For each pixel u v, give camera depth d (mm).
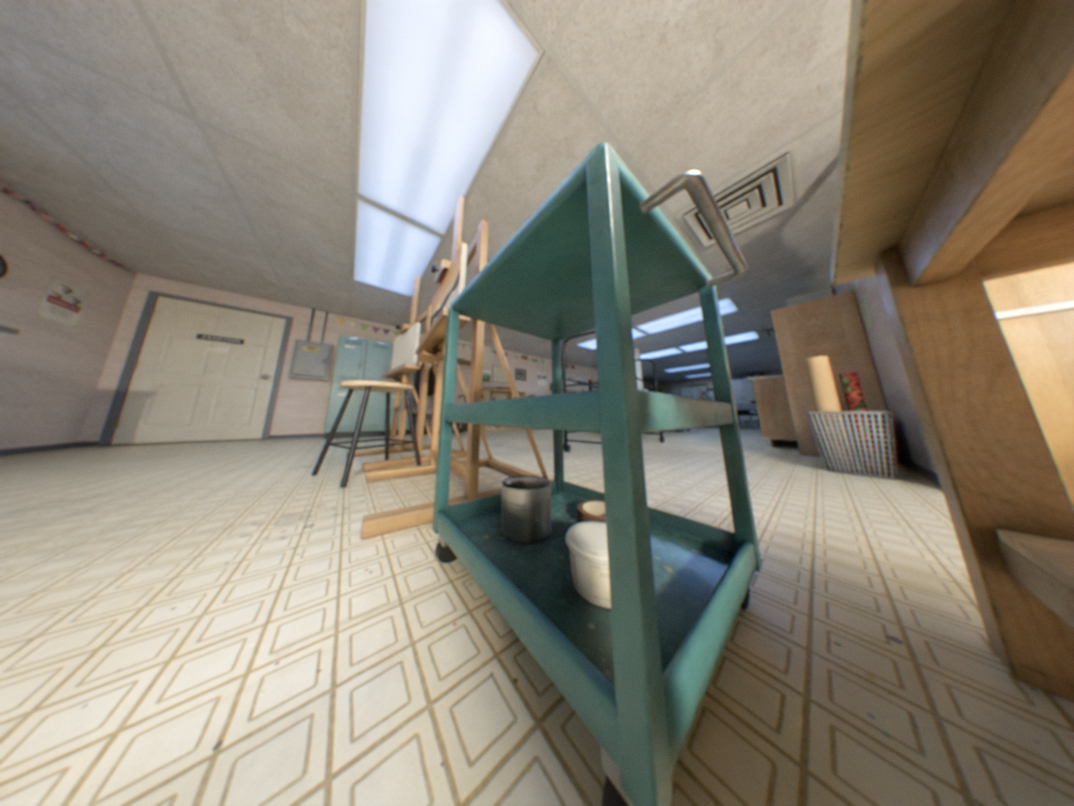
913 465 1193
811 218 1663
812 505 735
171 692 237
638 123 1124
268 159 1286
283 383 2838
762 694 237
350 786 177
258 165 1317
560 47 892
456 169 1339
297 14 820
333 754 194
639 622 147
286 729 210
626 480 164
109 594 366
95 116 1101
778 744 201
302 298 2822
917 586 387
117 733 207
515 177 1381
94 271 1946
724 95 1025
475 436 716
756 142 1201
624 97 1032
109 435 2093
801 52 903
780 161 1281
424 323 3585
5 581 394
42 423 1753
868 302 1330
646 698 140
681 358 5757
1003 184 179
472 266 2208
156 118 1109
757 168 1323
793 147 1219
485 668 260
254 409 2657
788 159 1264
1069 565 195
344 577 406
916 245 287
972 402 283
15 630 305
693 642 197
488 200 1529
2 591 372
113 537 536
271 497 797
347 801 171
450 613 332
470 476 689
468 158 1281
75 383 1926
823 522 618
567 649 192
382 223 1717
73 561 448
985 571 267
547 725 213
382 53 909
